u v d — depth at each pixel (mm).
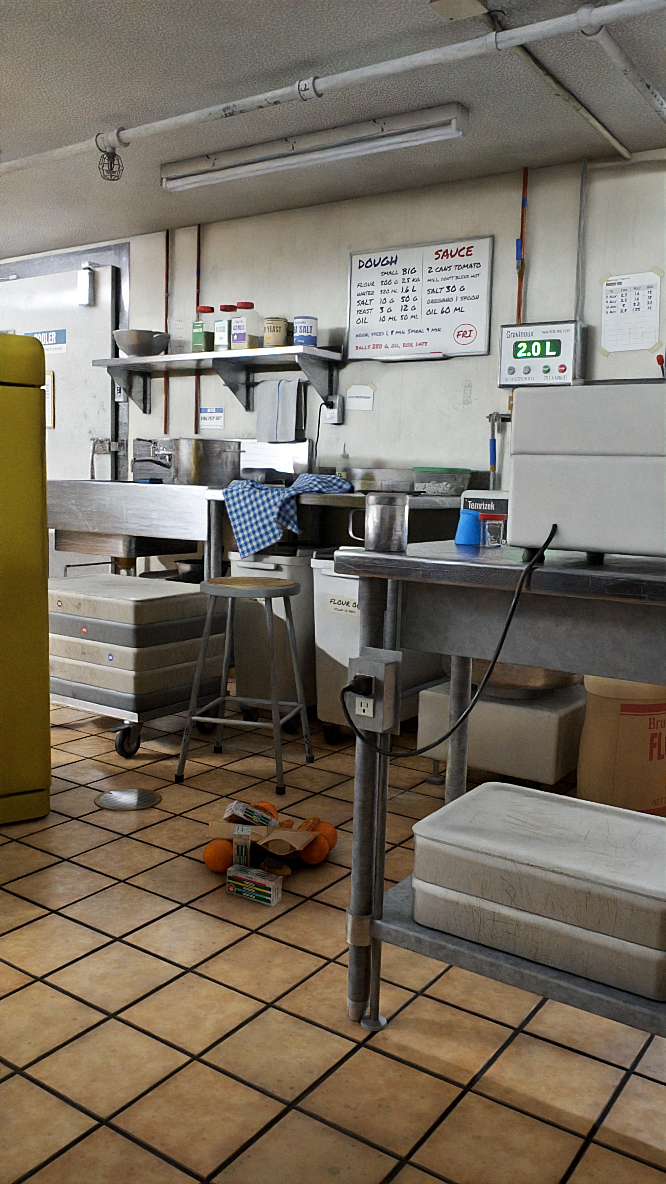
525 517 1412
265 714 3793
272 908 2094
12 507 2440
